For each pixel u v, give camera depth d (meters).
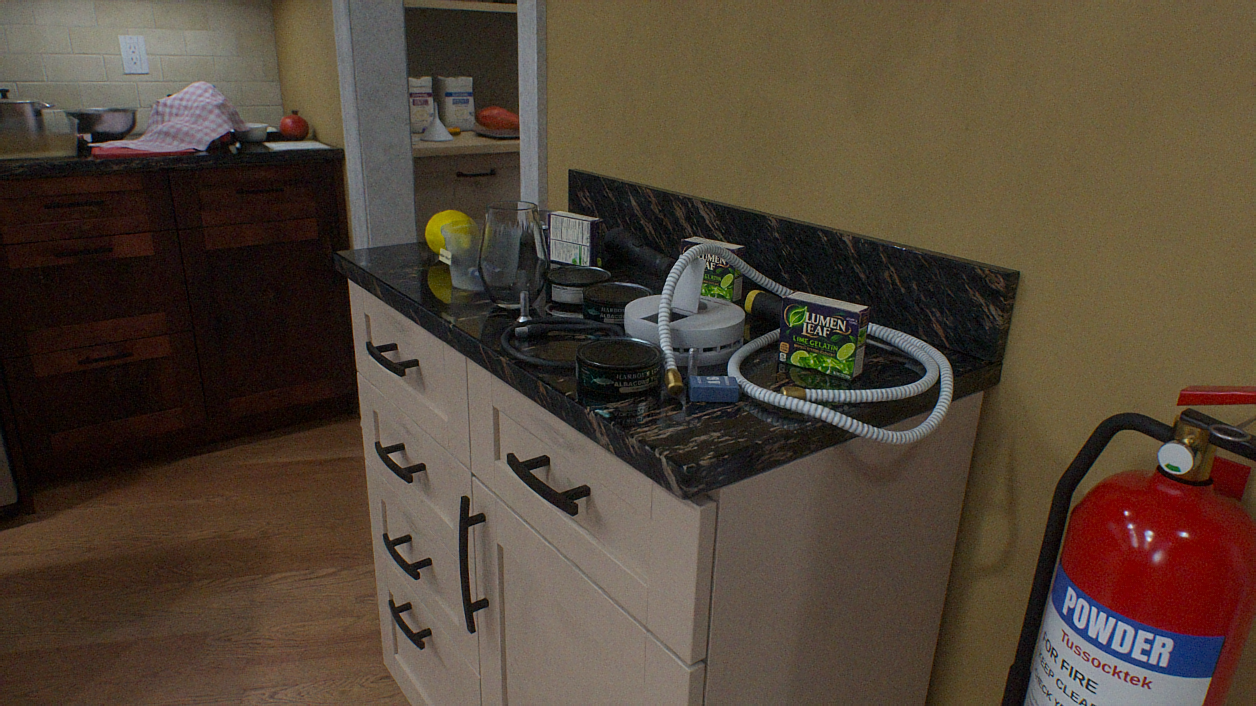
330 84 2.503
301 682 1.681
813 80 1.042
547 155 1.583
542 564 0.935
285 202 2.483
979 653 1.000
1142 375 0.792
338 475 2.482
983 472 0.950
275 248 2.505
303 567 2.046
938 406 0.802
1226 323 0.728
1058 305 0.845
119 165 2.179
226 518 2.245
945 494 0.916
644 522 0.763
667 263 1.167
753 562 0.740
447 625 1.236
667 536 0.722
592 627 0.866
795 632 0.815
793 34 1.055
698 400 0.773
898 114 0.954
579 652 0.918
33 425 2.258
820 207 1.071
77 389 2.302
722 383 0.775
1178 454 0.661
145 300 2.338
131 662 1.722
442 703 1.351
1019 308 0.879
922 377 0.850
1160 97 0.737
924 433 0.773
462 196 2.876
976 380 0.882
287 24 2.735
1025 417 0.897
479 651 1.153
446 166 2.801
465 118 3.194
